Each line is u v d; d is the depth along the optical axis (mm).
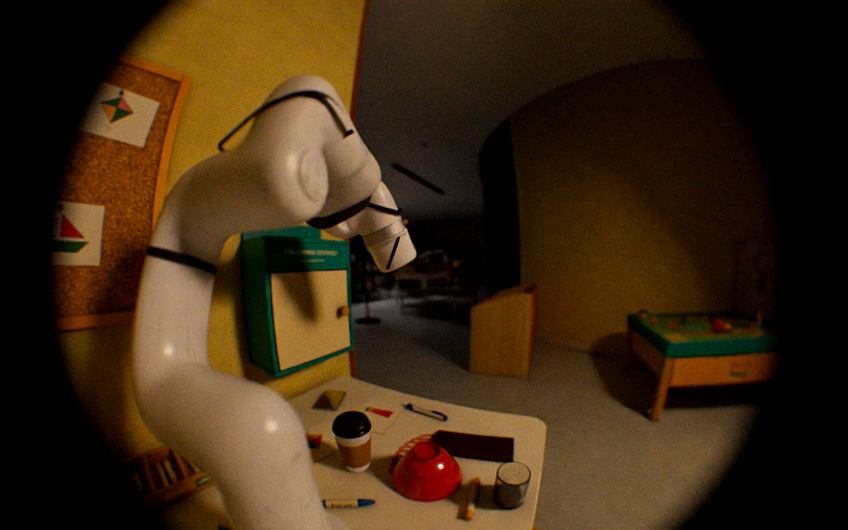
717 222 1196
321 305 560
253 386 136
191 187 150
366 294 3729
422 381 1769
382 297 6291
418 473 299
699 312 1305
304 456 132
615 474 633
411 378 1824
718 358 709
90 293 201
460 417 517
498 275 3421
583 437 920
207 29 309
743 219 1053
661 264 1537
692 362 786
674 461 566
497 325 1797
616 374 1484
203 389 119
